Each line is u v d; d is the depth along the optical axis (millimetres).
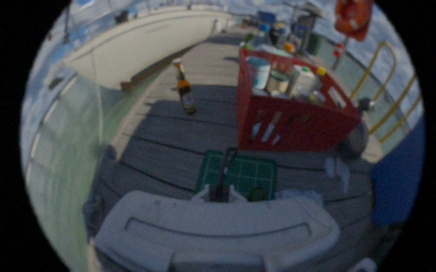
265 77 349
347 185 258
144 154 363
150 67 1773
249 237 59
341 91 256
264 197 245
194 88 554
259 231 62
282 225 64
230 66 693
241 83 326
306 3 564
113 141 389
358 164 308
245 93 247
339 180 289
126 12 582
